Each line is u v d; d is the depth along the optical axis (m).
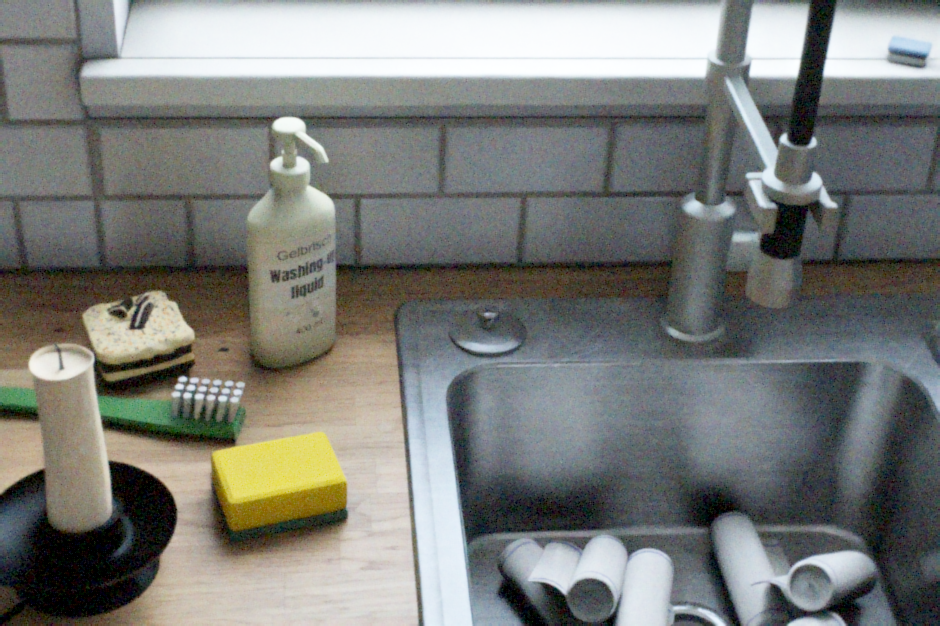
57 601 1.134
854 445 1.464
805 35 1.072
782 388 1.431
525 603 1.395
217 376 1.365
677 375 1.414
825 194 1.138
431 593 1.158
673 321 1.428
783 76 1.400
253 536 1.201
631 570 1.366
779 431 1.454
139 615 1.134
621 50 1.425
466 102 1.387
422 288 1.487
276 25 1.439
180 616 1.135
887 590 1.443
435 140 1.438
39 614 1.131
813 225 1.522
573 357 1.404
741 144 1.467
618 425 1.435
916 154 1.488
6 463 1.261
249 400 1.339
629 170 1.472
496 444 1.434
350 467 1.275
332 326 1.392
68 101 1.387
